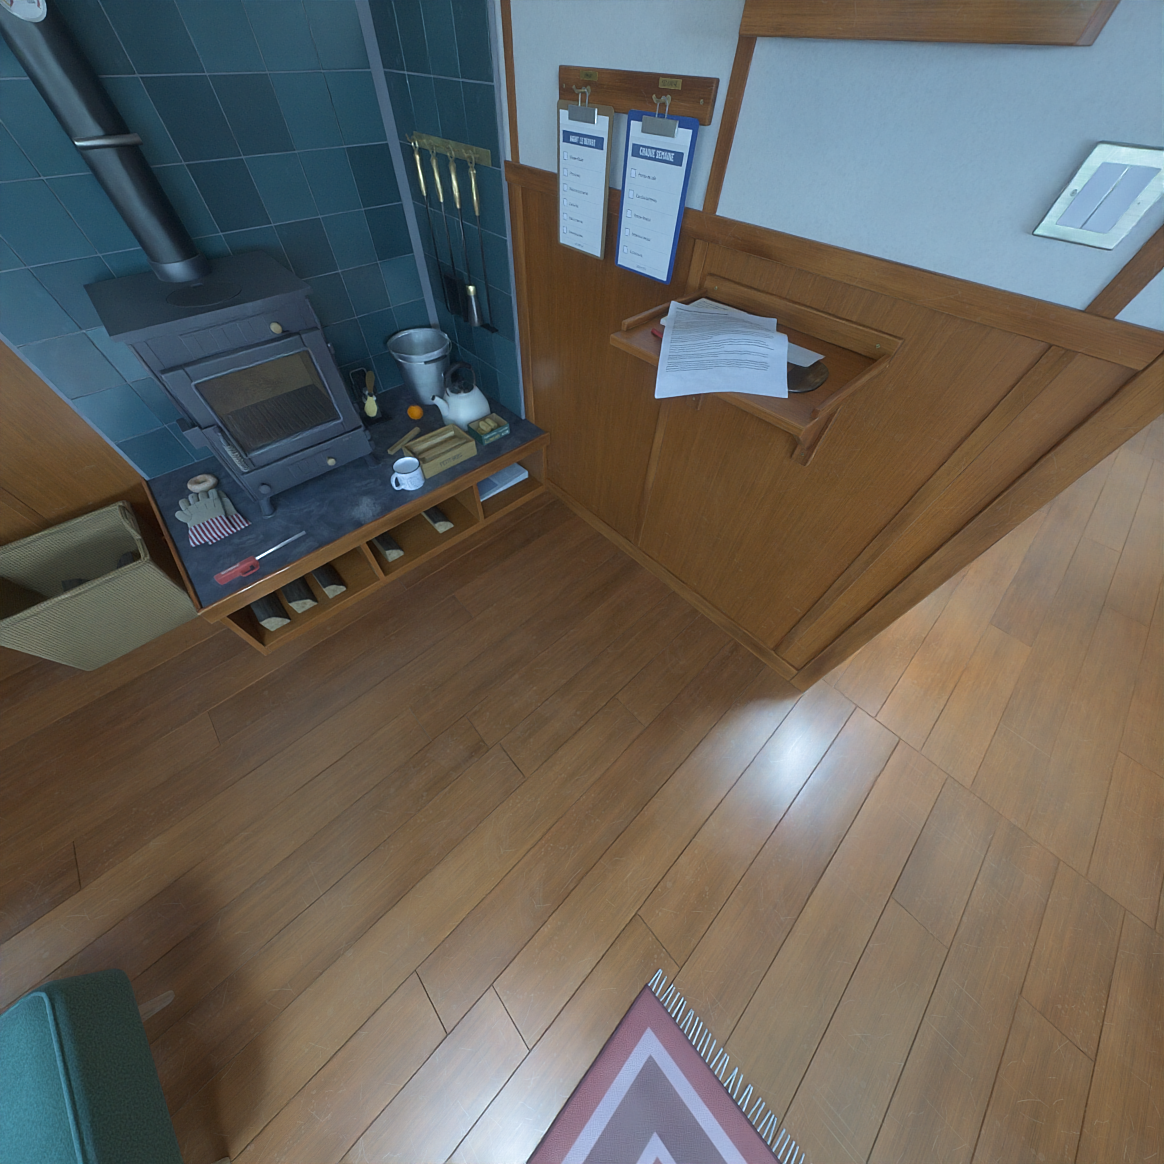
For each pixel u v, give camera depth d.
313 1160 0.763
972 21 0.444
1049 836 1.092
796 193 0.692
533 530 1.727
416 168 1.348
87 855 1.035
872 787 1.158
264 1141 0.775
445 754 1.191
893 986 0.915
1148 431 2.237
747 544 1.178
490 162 1.103
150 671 1.328
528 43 0.889
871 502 0.865
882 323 0.699
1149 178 0.454
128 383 1.262
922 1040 0.866
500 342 1.515
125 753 1.179
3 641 1.109
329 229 1.360
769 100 0.657
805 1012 0.888
